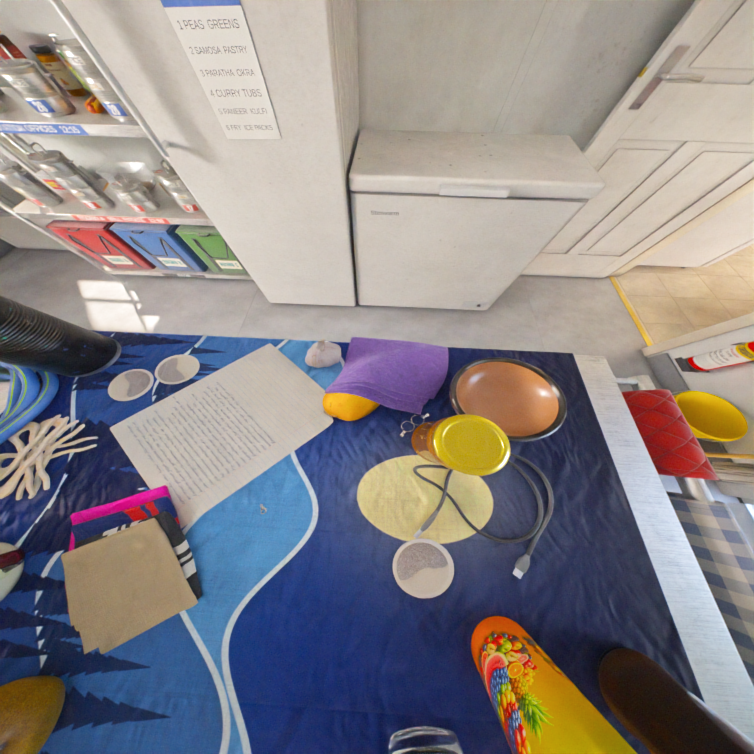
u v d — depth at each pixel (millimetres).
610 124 906
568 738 138
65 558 242
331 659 223
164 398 344
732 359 1001
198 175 787
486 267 1148
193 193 848
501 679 183
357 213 908
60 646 226
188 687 214
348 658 224
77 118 809
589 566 257
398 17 755
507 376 327
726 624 260
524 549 264
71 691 213
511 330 1494
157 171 1003
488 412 312
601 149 983
